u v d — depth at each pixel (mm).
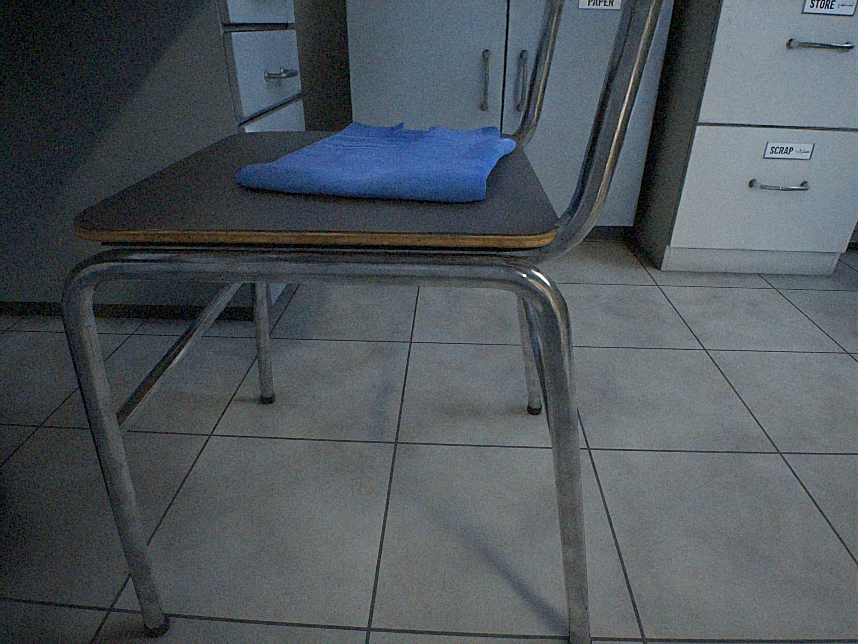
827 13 1073
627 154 1420
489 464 793
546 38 585
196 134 965
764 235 1324
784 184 1258
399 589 616
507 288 352
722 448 818
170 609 590
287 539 676
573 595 498
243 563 644
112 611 586
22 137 981
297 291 1298
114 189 1025
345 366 1018
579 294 1284
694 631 567
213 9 861
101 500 727
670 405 912
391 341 1097
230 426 866
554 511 715
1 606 585
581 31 1281
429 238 351
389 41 1315
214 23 872
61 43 896
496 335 1117
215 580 623
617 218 1510
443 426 868
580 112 1374
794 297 1272
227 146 598
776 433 846
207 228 358
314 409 905
